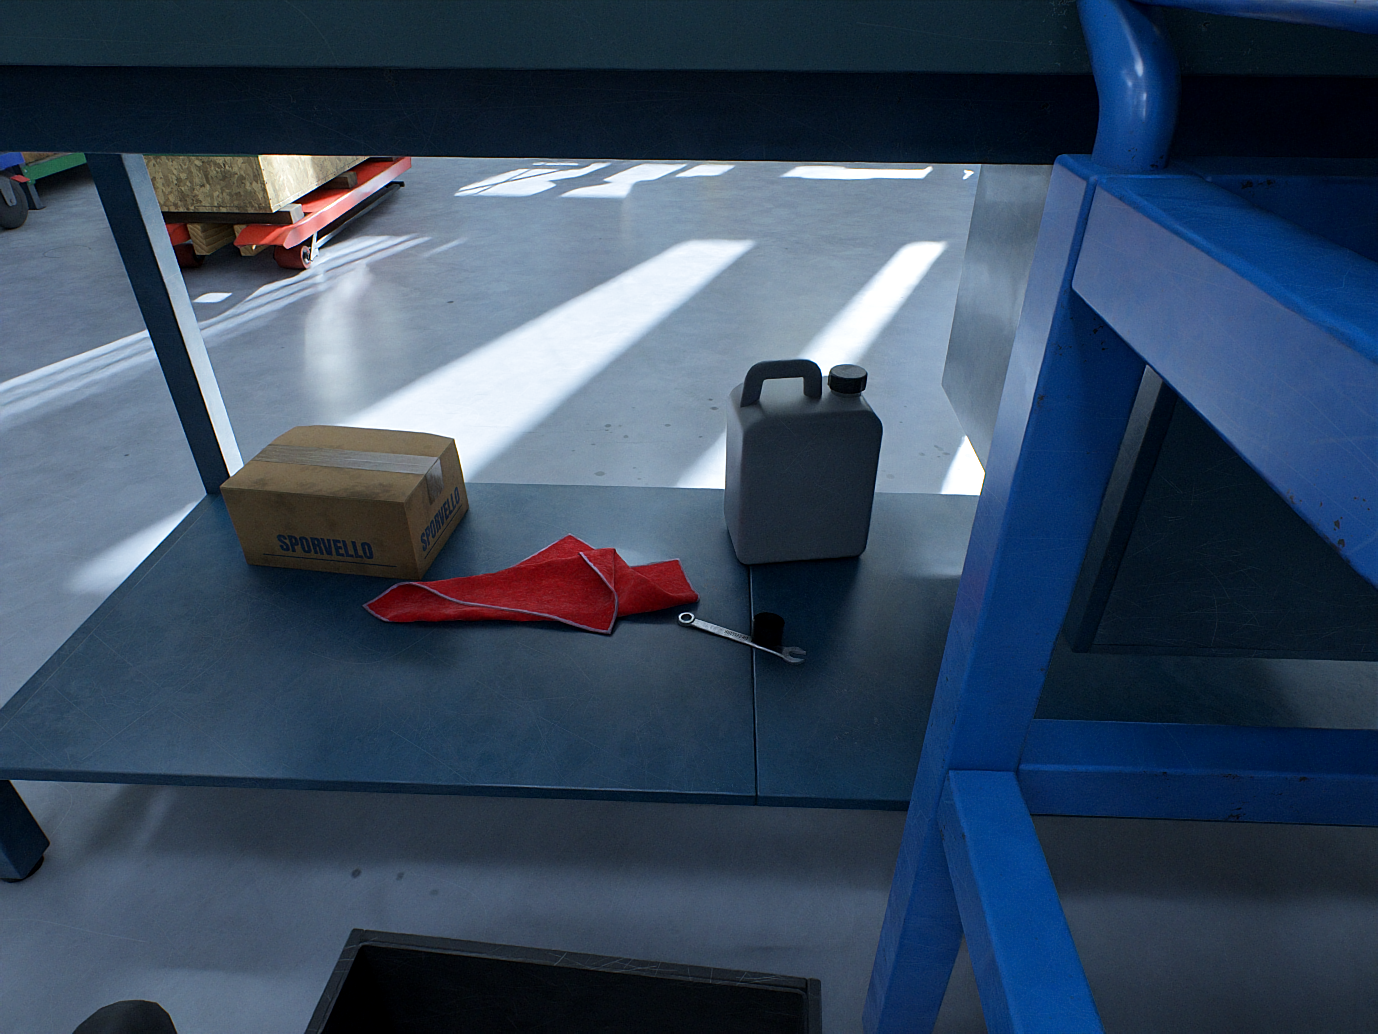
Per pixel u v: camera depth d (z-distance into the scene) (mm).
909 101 531
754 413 1111
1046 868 508
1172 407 665
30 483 1766
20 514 1669
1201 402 281
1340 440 218
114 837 1064
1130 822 1089
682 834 1071
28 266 2965
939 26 465
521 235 3312
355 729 962
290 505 1148
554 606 1128
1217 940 959
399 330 2482
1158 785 576
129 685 1018
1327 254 270
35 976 920
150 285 1226
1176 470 695
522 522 1311
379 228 3387
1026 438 436
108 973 923
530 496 1374
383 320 2549
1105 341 405
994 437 483
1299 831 1079
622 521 1315
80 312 2594
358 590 1171
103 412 2037
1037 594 489
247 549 1204
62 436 1936
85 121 557
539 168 4327
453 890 1006
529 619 1113
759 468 1127
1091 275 366
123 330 2473
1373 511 206
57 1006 894
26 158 3603
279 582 1185
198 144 562
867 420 1109
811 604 1150
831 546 1215
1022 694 532
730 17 466
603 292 2765
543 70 530
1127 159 371
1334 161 390
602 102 539
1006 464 462
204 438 1362
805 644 1083
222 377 2206
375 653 1066
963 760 567
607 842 1061
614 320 2557
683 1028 743
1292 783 570
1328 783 568
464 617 1111
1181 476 698
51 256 3062
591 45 476
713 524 1309
